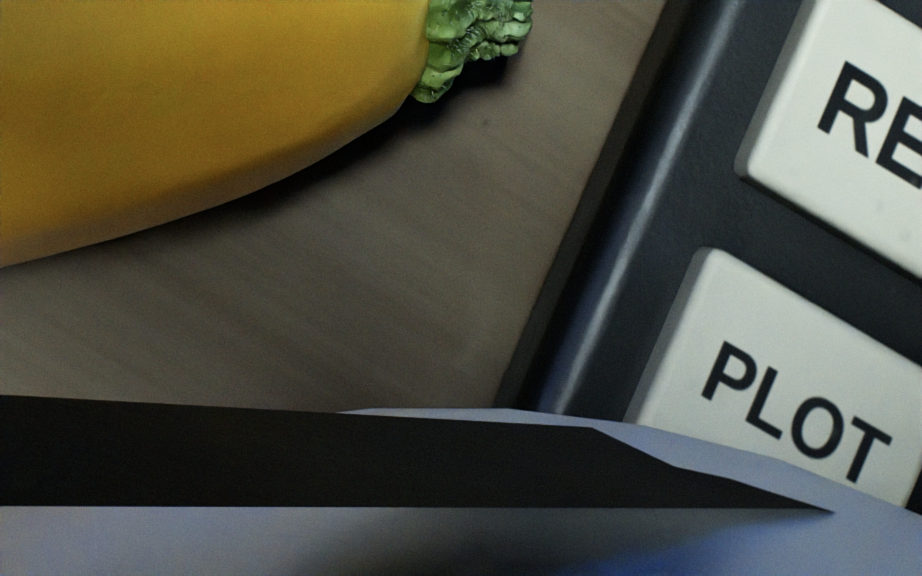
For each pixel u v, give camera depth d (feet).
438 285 0.593
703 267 0.542
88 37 0.448
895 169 0.548
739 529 0.224
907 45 0.548
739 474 0.246
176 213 0.504
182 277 0.580
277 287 0.585
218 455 0.182
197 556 0.218
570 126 0.599
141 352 0.578
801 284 0.558
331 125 0.491
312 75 0.477
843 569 0.221
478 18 0.505
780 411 0.543
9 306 0.571
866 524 0.239
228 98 0.469
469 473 0.204
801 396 0.544
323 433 0.206
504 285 0.597
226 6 0.459
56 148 0.459
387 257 0.590
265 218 0.584
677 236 0.551
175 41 0.455
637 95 0.571
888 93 0.547
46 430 0.175
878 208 0.547
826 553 0.224
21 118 0.450
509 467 0.213
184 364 0.580
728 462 0.251
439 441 0.219
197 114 0.468
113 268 0.576
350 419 0.219
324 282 0.587
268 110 0.477
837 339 0.546
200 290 0.581
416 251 0.592
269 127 0.480
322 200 0.587
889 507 0.255
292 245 0.585
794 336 0.544
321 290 0.587
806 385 0.544
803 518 0.234
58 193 0.467
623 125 0.571
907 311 0.563
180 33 0.455
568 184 0.600
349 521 0.221
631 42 0.602
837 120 0.545
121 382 0.577
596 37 0.600
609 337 0.548
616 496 0.211
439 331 0.594
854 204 0.546
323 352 0.588
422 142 0.592
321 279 0.587
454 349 0.594
